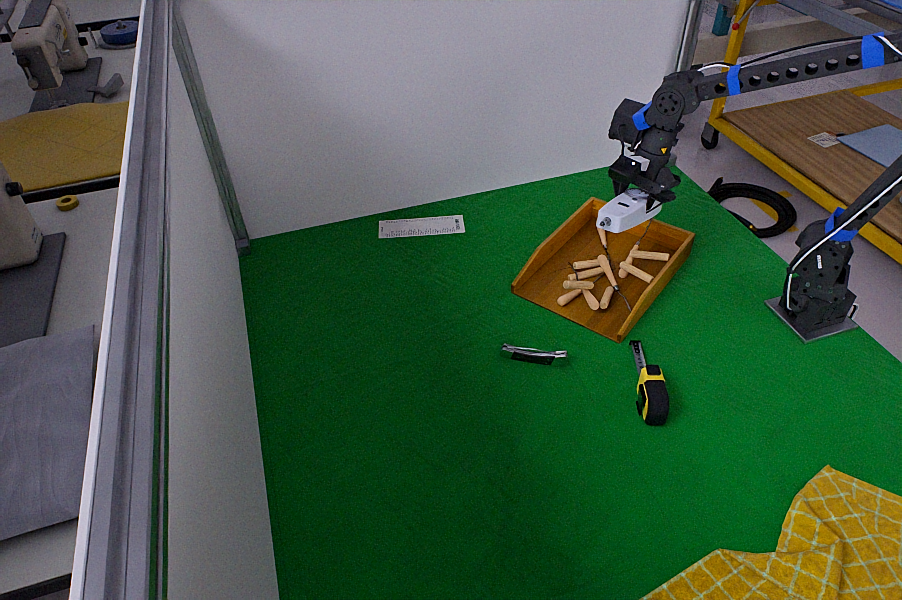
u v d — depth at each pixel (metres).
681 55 1.520
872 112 3.052
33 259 1.365
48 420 1.010
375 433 1.084
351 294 1.349
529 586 0.887
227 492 0.702
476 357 1.206
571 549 0.924
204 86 1.252
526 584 0.889
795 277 1.235
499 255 1.432
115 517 0.336
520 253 1.436
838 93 3.211
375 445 1.066
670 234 1.404
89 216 1.528
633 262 1.393
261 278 1.397
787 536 0.918
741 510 0.962
